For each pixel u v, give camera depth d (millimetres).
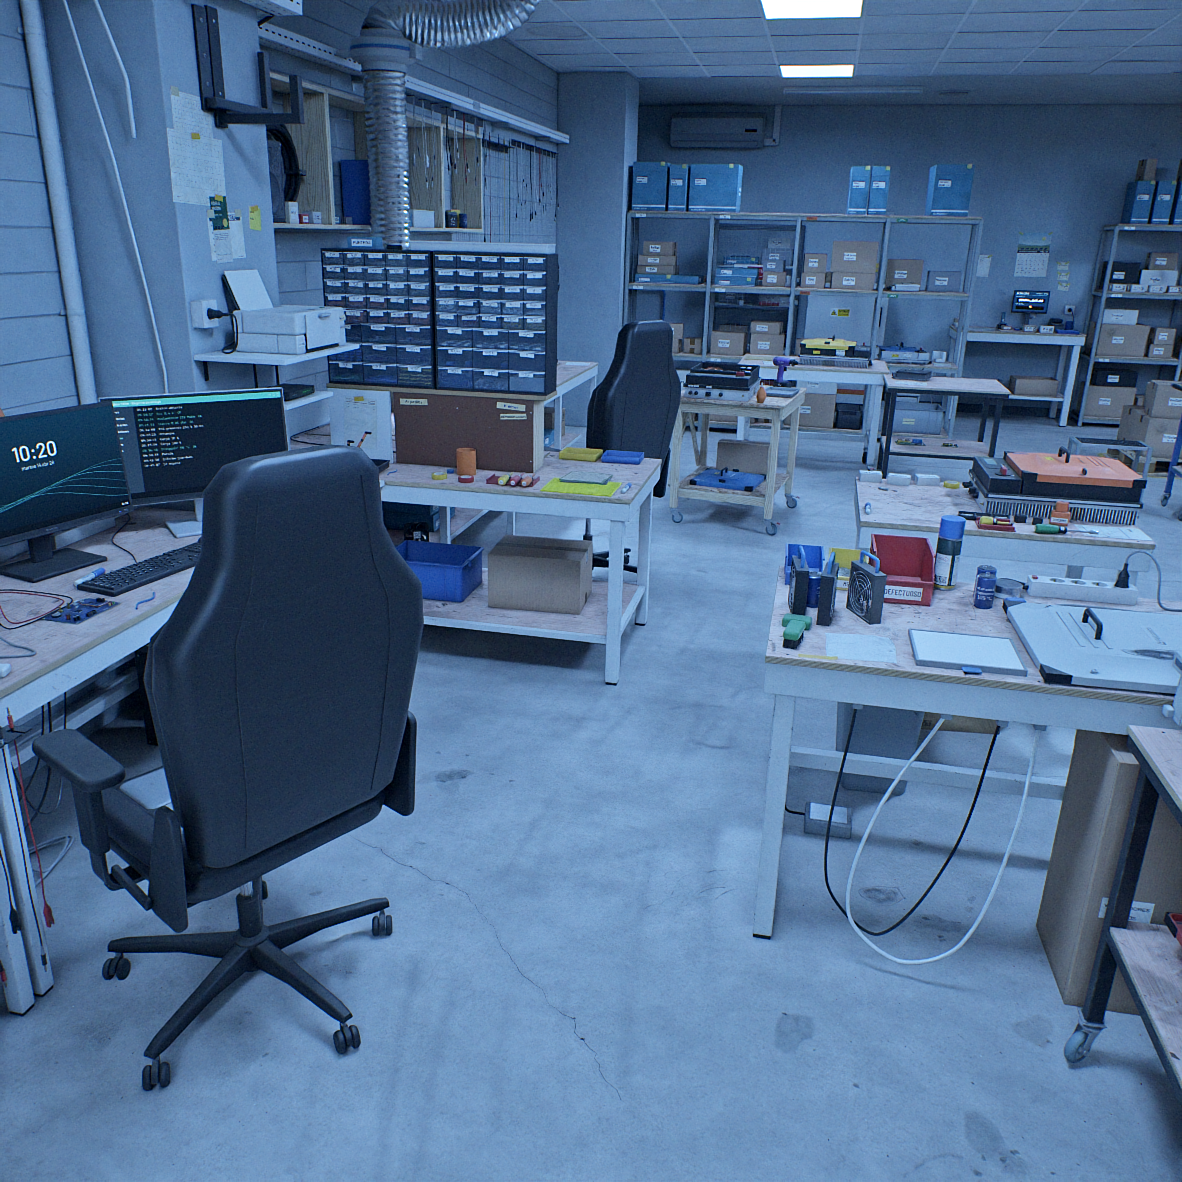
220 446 3201
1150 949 2042
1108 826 2220
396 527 5269
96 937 2538
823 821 3038
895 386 6704
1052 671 2199
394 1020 2294
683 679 4097
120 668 3658
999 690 2225
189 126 3143
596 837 3009
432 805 3156
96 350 3346
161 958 2471
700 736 3632
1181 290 9503
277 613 1770
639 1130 2027
